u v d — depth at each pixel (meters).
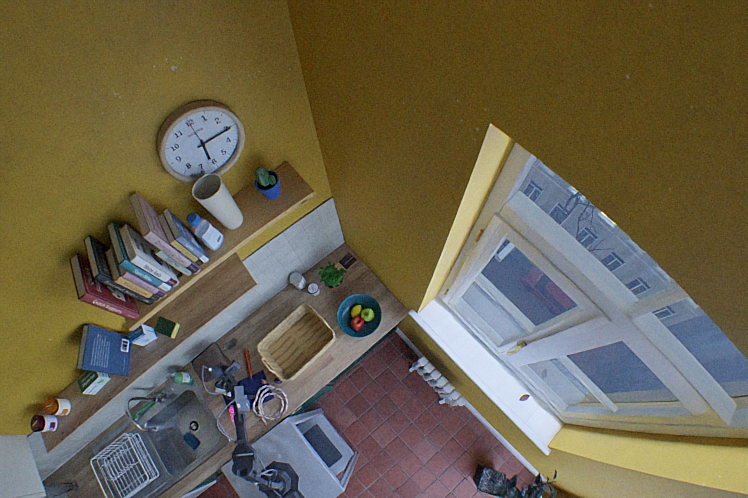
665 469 0.651
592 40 0.276
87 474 1.202
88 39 0.432
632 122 0.298
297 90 0.942
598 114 0.327
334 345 1.679
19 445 0.808
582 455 1.053
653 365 0.684
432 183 0.739
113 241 0.710
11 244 0.529
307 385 1.573
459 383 2.008
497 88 0.424
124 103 0.581
